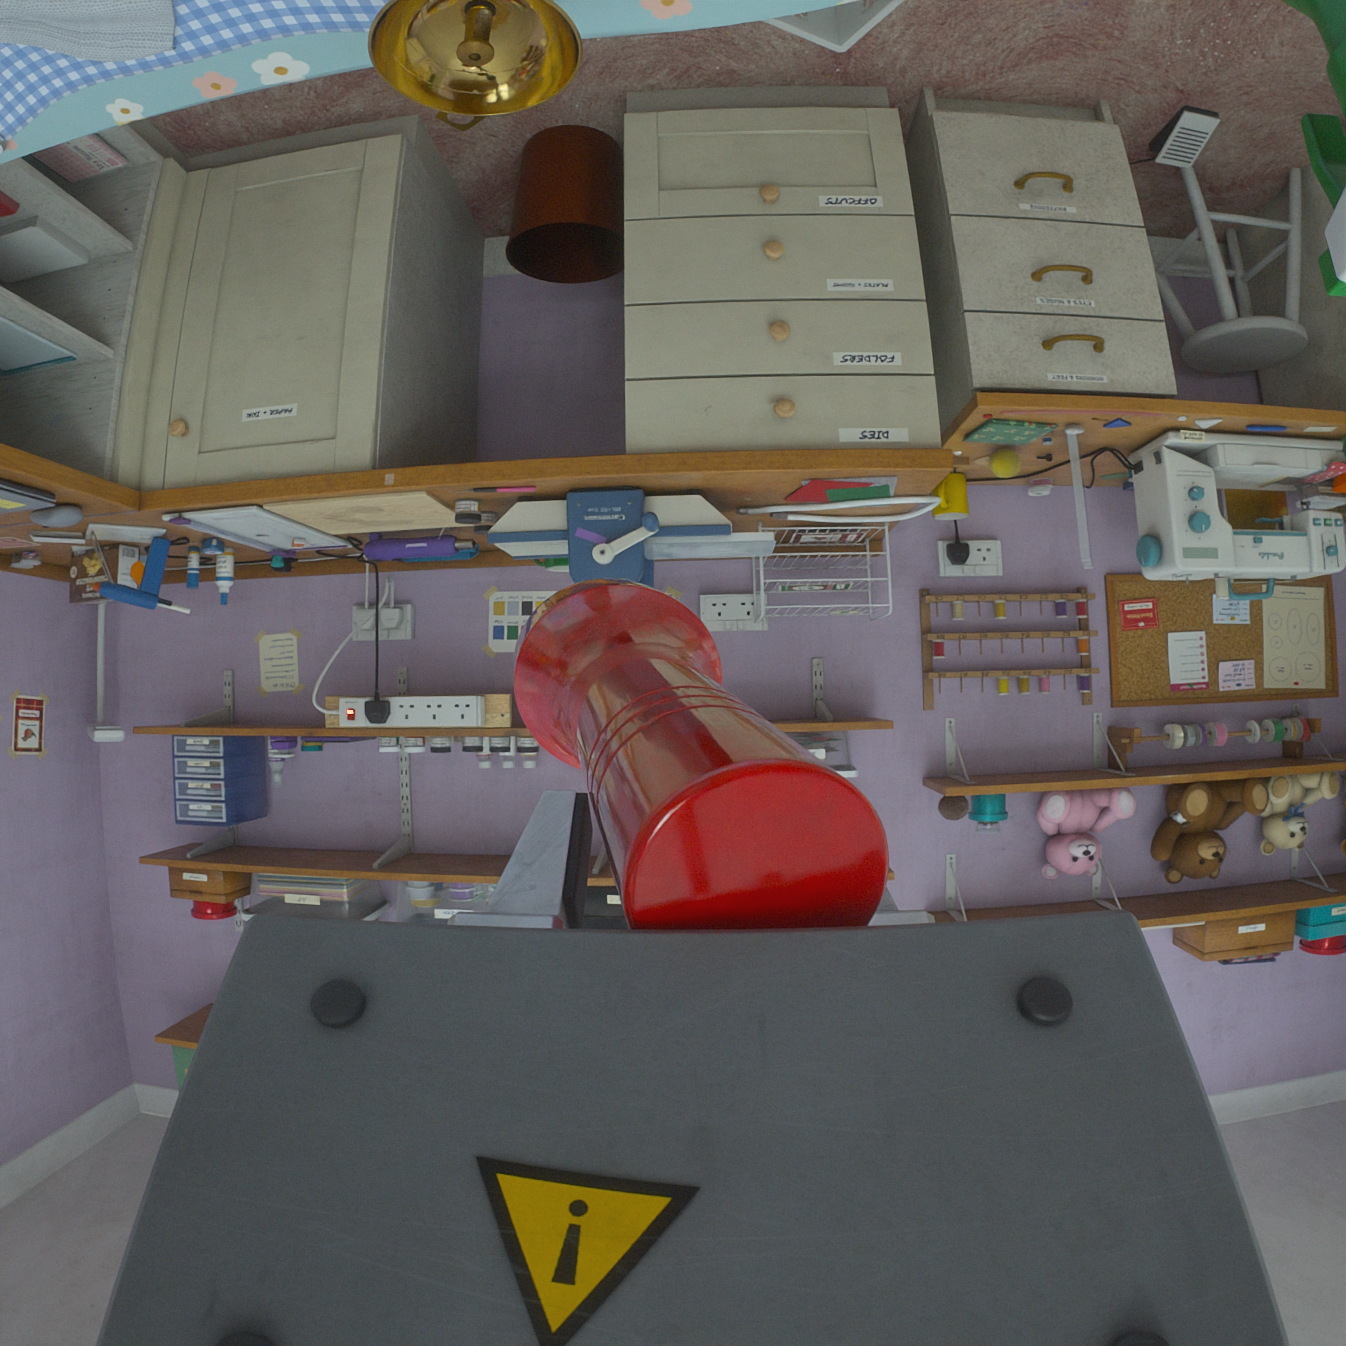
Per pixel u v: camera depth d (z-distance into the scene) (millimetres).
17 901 1592
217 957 1893
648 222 1319
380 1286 60
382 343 1345
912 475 1272
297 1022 83
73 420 1282
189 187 1384
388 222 1348
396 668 1904
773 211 1308
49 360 1227
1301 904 1555
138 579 1481
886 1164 71
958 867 1804
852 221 1299
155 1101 1869
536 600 1890
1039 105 1386
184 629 1943
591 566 1318
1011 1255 62
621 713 141
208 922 1899
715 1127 75
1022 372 1306
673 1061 81
